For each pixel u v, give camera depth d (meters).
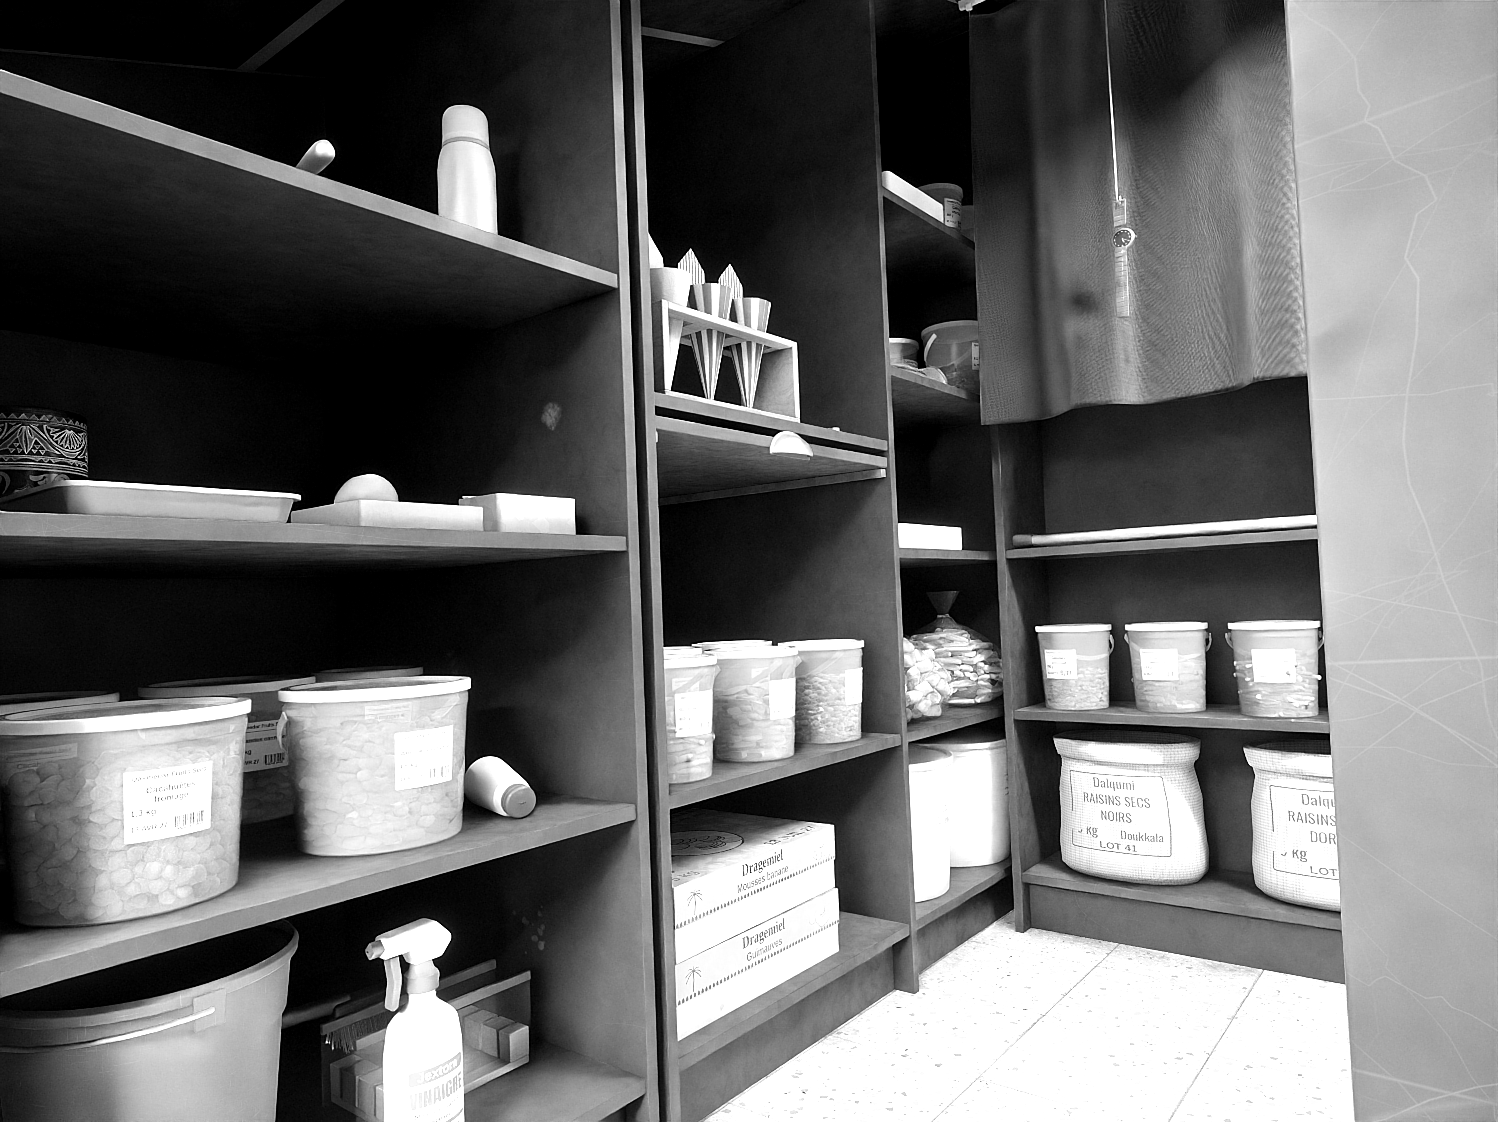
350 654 1.605
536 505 1.170
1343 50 0.170
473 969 1.289
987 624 2.276
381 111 1.557
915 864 1.818
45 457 0.993
